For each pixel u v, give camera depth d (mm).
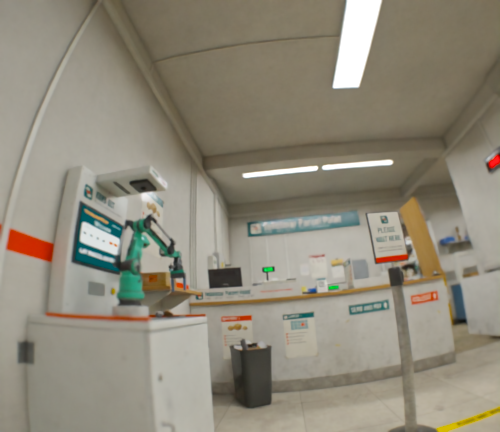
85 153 1208
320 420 1479
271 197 5154
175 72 2221
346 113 2932
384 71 2305
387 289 2389
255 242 5035
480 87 2375
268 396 1900
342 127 3188
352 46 2001
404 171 4399
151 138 2036
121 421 616
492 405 1049
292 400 1936
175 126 2561
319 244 4890
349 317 2348
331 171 4295
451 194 4866
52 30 898
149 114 2011
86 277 1020
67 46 1017
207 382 1124
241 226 5172
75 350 701
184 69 2202
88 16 1130
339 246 4835
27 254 803
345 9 1663
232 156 3599
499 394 1138
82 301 968
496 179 2411
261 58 2165
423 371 2051
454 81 2344
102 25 1296
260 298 2476
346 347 2256
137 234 1085
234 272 2851
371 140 3470
